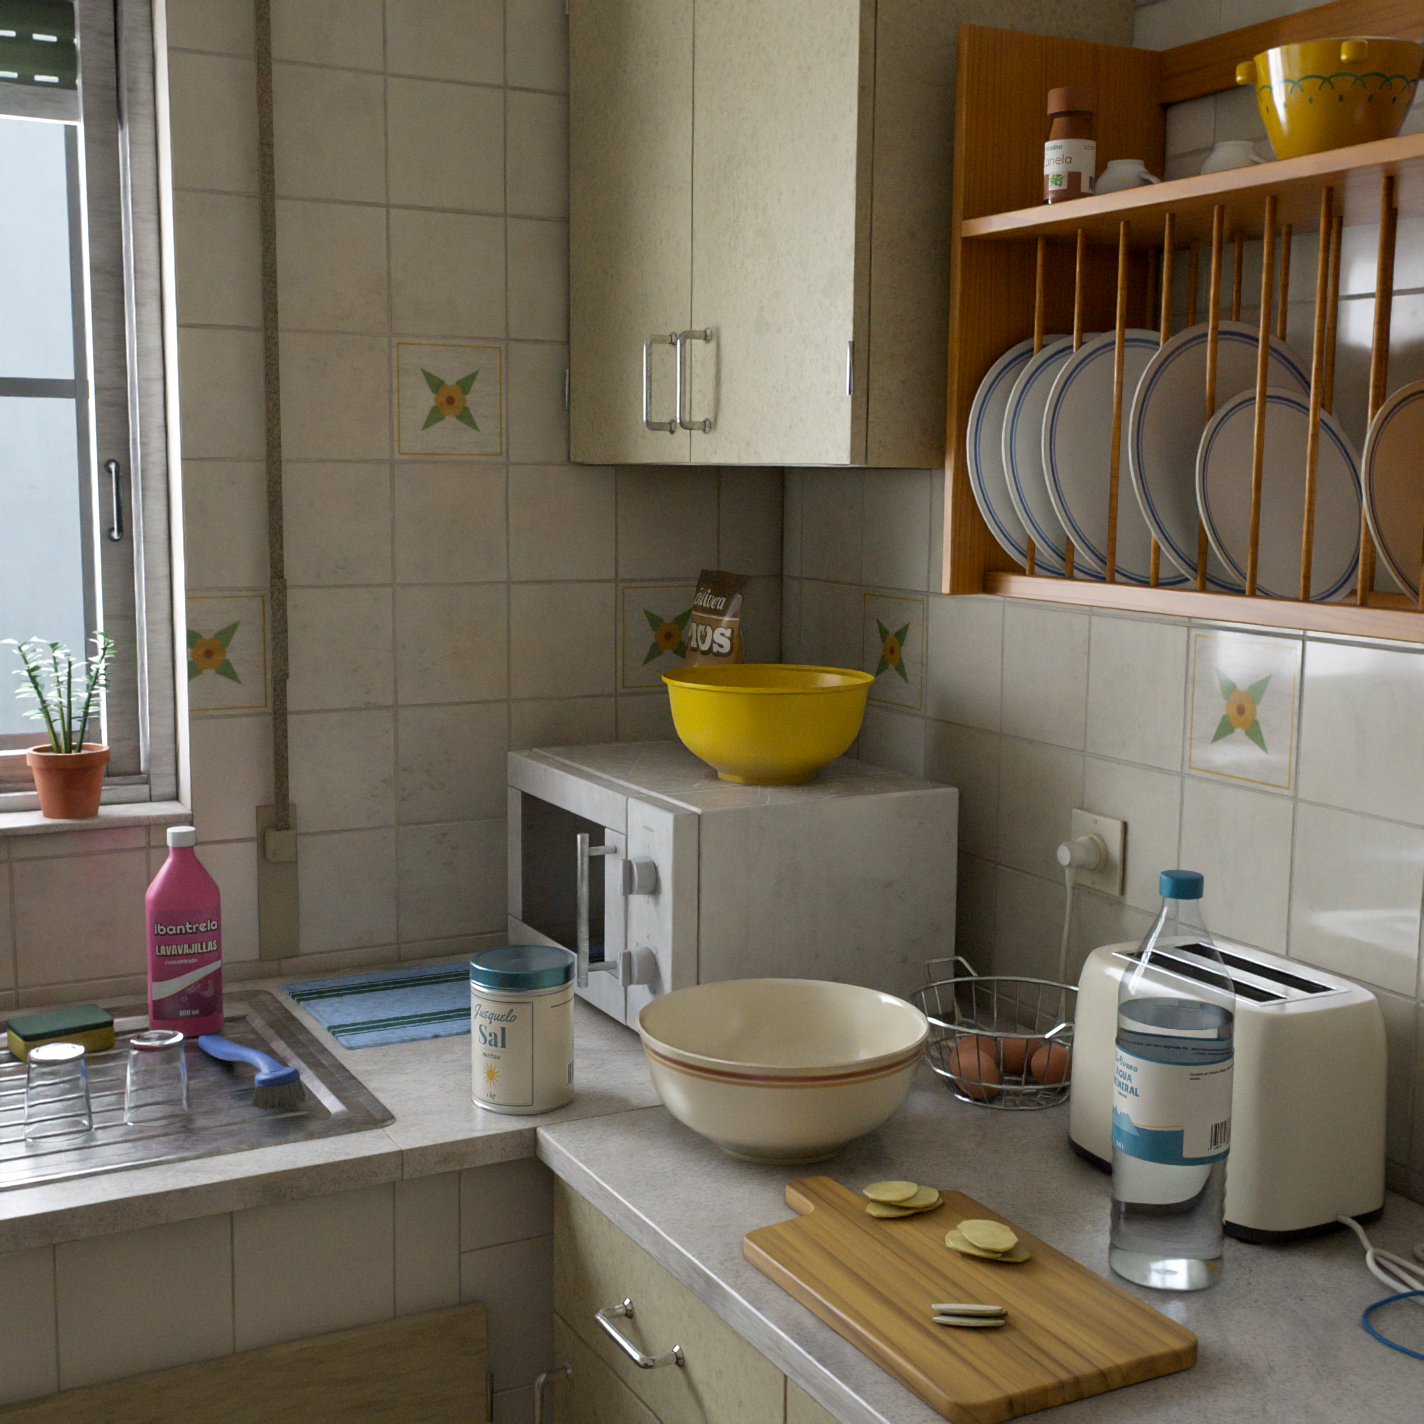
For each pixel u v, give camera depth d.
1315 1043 1.474
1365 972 1.632
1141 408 1.512
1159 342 1.675
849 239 1.720
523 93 2.246
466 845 2.333
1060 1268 1.401
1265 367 1.439
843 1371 1.275
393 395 2.217
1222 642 1.766
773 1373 1.371
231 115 2.089
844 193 1.723
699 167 1.974
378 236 2.184
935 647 2.191
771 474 2.474
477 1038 1.778
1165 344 1.528
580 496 2.347
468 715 2.313
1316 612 1.391
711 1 1.930
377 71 2.161
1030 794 2.043
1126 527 1.652
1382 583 1.591
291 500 2.174
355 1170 1.657
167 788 2.219
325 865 2.250
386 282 2.196
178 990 1.986
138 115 2.110
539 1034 1.761
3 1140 1.694
